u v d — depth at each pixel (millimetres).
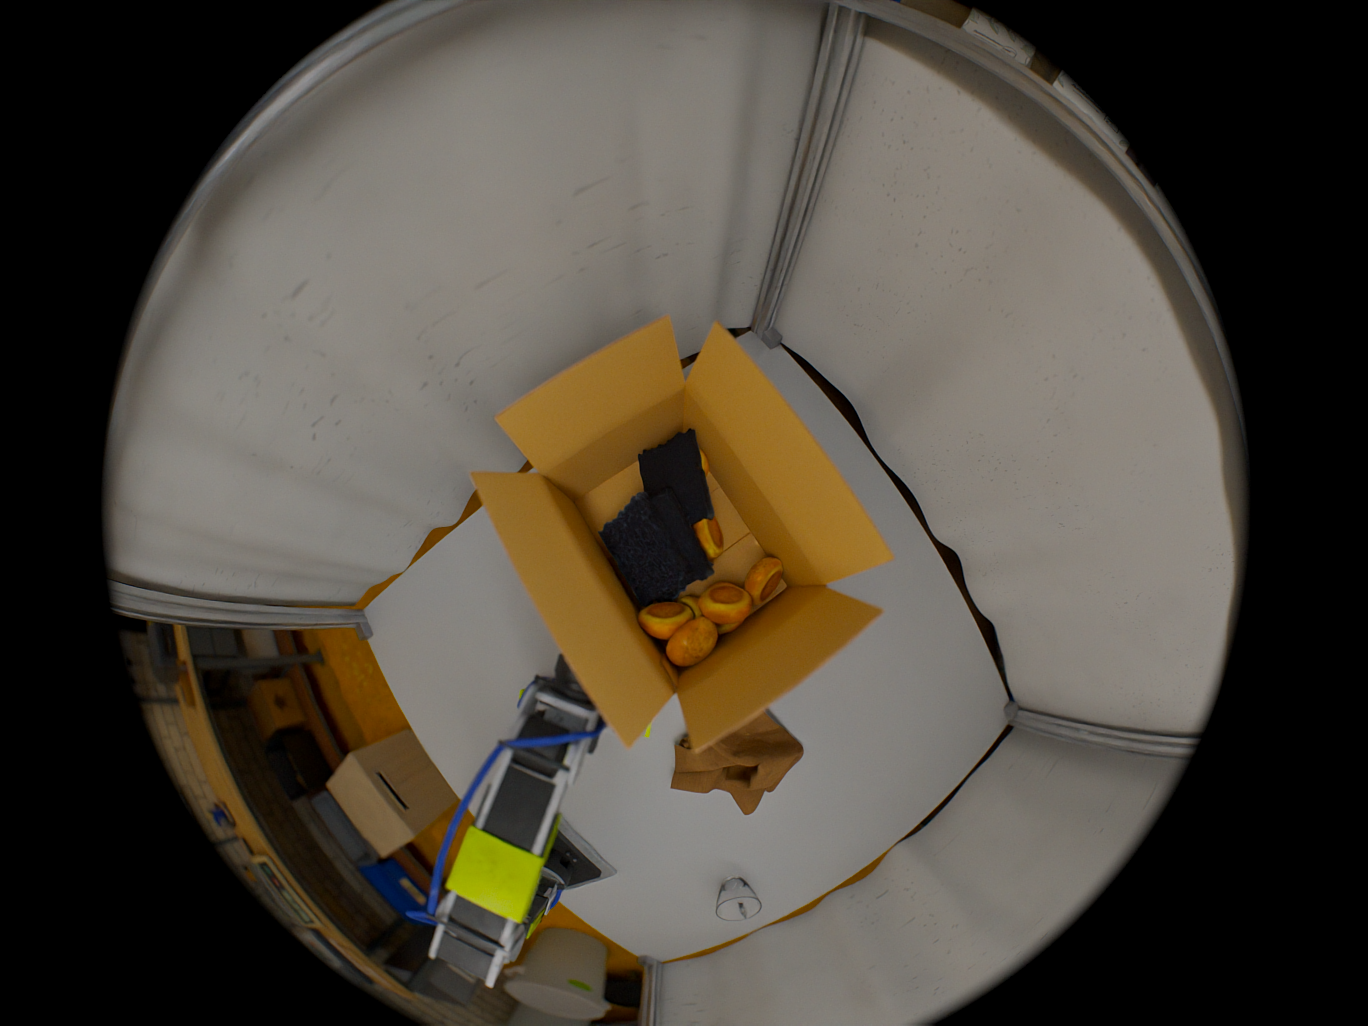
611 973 750
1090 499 238
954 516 509
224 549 194
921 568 570
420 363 298
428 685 521
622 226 326
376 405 302
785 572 529
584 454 465
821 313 534
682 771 472
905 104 158
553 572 347
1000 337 272
